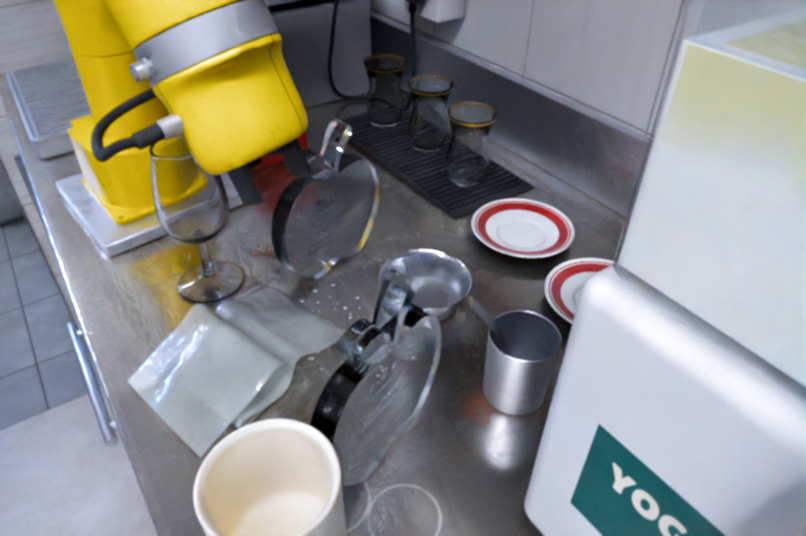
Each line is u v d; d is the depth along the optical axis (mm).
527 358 503
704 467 242
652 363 246
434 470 438
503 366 446
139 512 1346
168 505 414
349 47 926
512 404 468
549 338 473
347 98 960
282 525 386
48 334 1790
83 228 679
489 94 828
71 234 669
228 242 659
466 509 414
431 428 468
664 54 607
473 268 627
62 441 1492
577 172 743
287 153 364
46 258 1351
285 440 363
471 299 435
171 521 404
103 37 572
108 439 577
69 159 808
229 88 310
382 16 1011
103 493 1381
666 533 275
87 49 578
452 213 703
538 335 483
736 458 226
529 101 769
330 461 340
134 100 342
